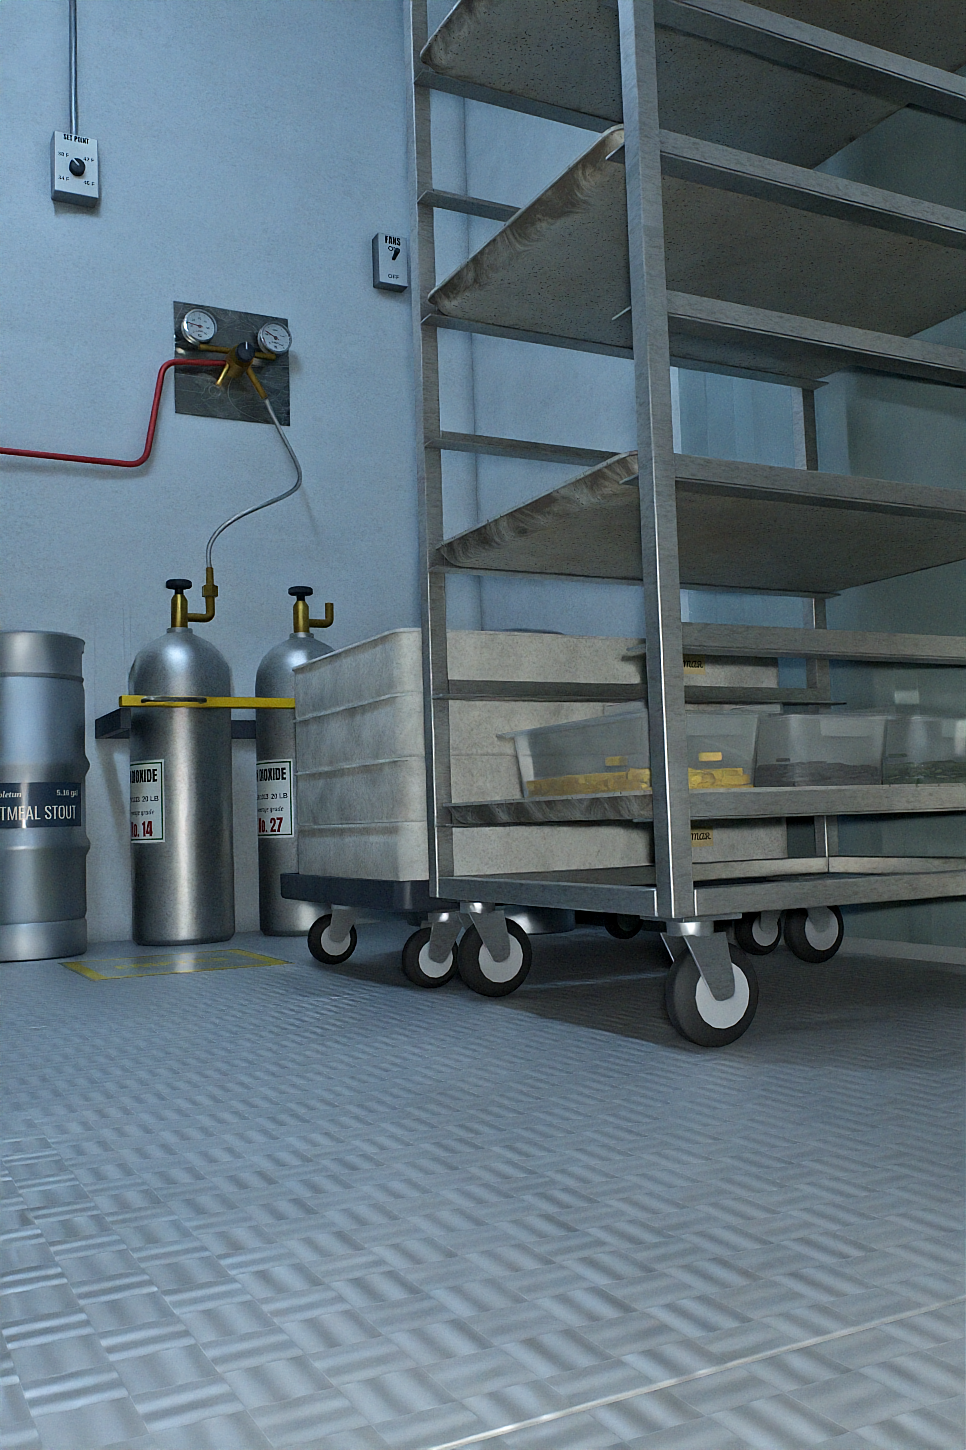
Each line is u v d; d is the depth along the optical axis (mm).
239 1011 1519
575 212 1340
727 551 1545
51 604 2585
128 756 2631
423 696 1665
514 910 2400
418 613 2968
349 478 2915
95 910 2575
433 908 1623
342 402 2923
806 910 1790
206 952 2269
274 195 2887
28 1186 787
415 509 2987
